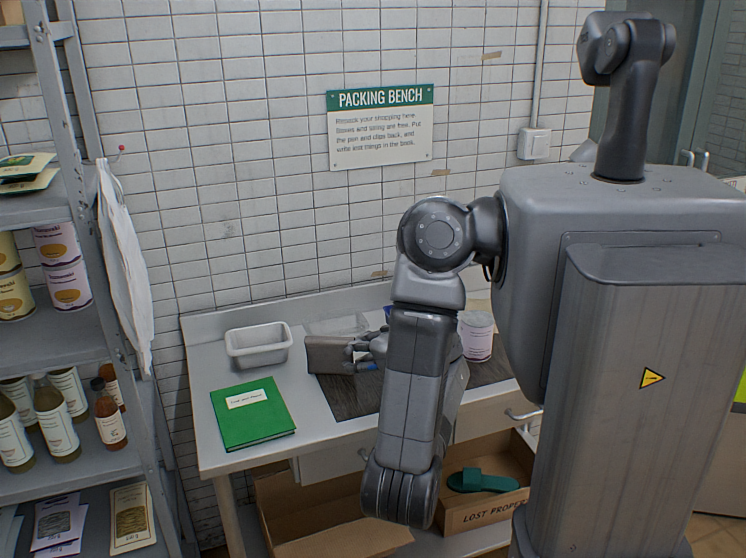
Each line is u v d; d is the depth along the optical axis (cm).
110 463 124.3
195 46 125.5
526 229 64.6
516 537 77.1
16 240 129.4
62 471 122.0
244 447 117.5
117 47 120.1
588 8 154.8
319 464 125.8
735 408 177.8
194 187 138.9
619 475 65.5
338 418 125.6
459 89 152.1
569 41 157.2
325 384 137.0
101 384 120.5
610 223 63.7
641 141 66.3
